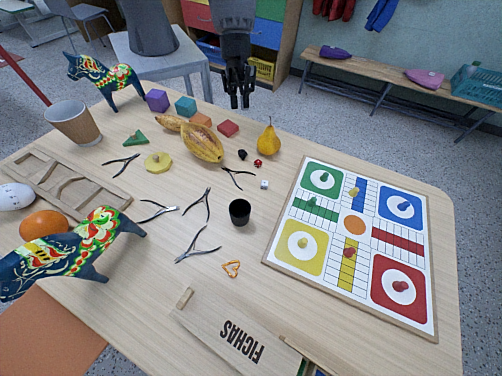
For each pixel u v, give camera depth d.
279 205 0.541
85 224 0.359
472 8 1.392
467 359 0.930
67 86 2.009
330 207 0.530
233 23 0.442
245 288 0.427
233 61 0.507
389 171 0.623
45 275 0.308
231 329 0.348
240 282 0.433
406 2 1.511
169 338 0.375
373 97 1.901
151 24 0.894
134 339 0.372
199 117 0.681
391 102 1.863
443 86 1.602
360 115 1.926
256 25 1.672
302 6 1.814
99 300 0.404
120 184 0.559
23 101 1.851
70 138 0.593
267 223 0.511
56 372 0.555
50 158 0.579
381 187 0.573
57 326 0.609
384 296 0.417
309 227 0.496
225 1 0.422
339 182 0.577
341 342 0.381
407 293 0.422
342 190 0.562
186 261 0.452
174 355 0.362
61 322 0.615
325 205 0.533
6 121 1.695
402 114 1.960
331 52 1.724
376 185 0.576
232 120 0.730
